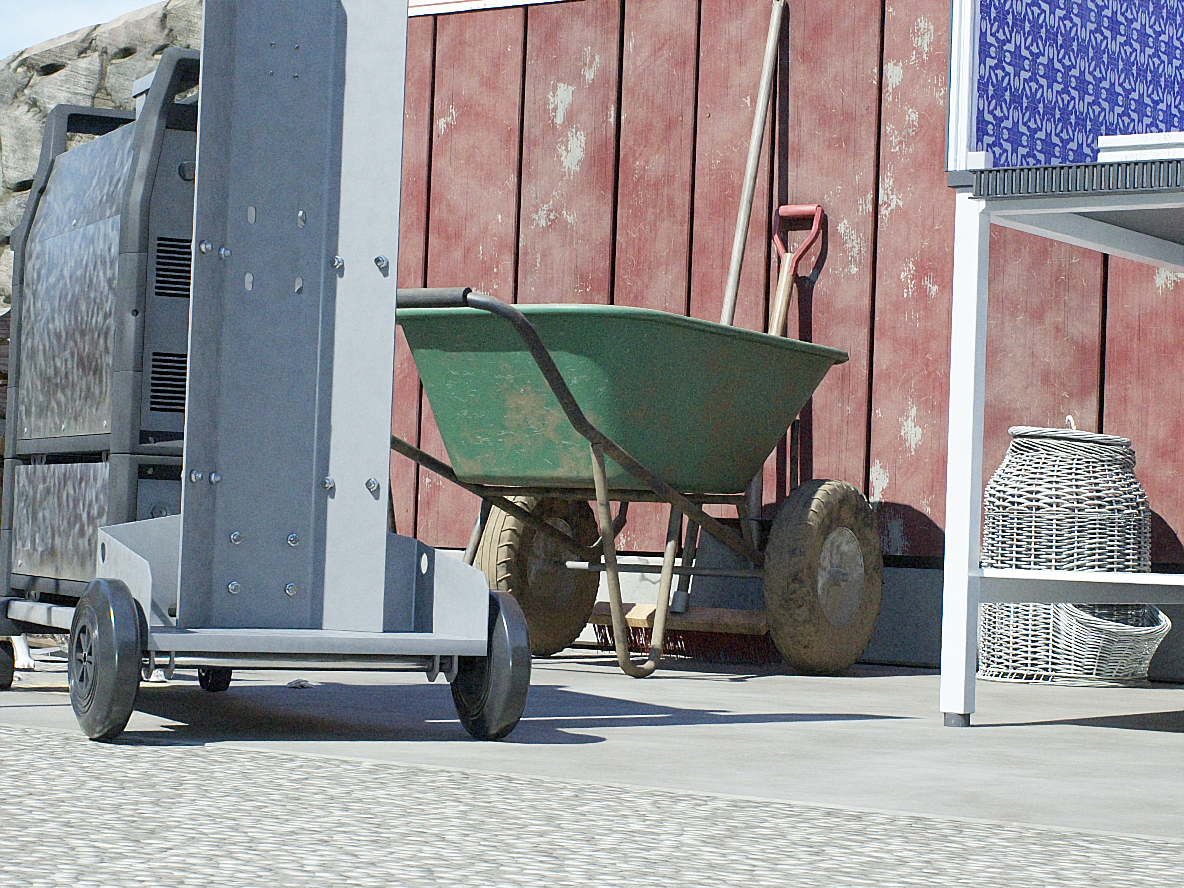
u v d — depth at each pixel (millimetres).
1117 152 3816
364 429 3395
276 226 3408
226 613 3371
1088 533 5310
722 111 6261
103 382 3536
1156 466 5612
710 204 6266
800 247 6056
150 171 3449
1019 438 5441
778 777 2940
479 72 6672
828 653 5345
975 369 3927
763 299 6173
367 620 3379
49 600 3960
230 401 3378
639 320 4955
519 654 3260
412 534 6717
